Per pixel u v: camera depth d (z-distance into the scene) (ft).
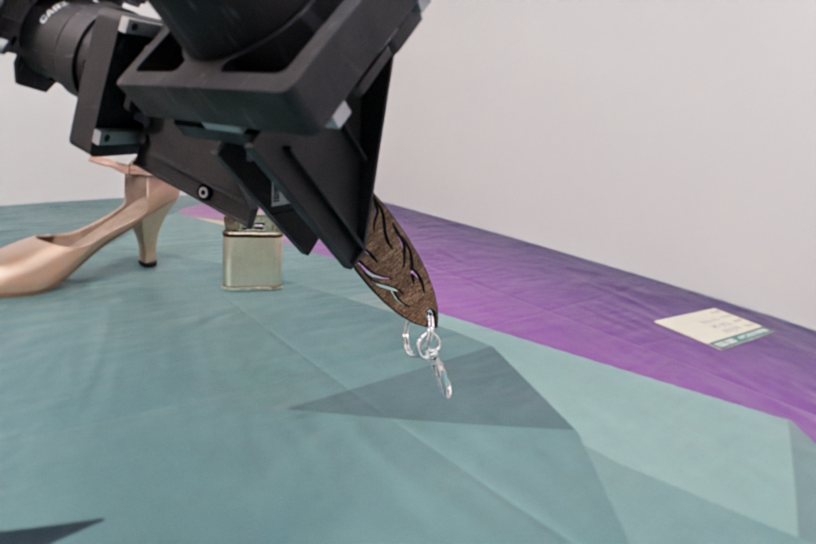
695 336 1.596
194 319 1.364
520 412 1.071
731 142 1.950
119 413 0.908
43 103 2.536
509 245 2.649
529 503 0.797
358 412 1.016
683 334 1.616
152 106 0.632
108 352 1.127
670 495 0.830
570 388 1.194
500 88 2.789
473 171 3.007
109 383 1.002
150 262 1.759
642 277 2.294
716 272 2.065
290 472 0.818
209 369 1.114
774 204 1.855
